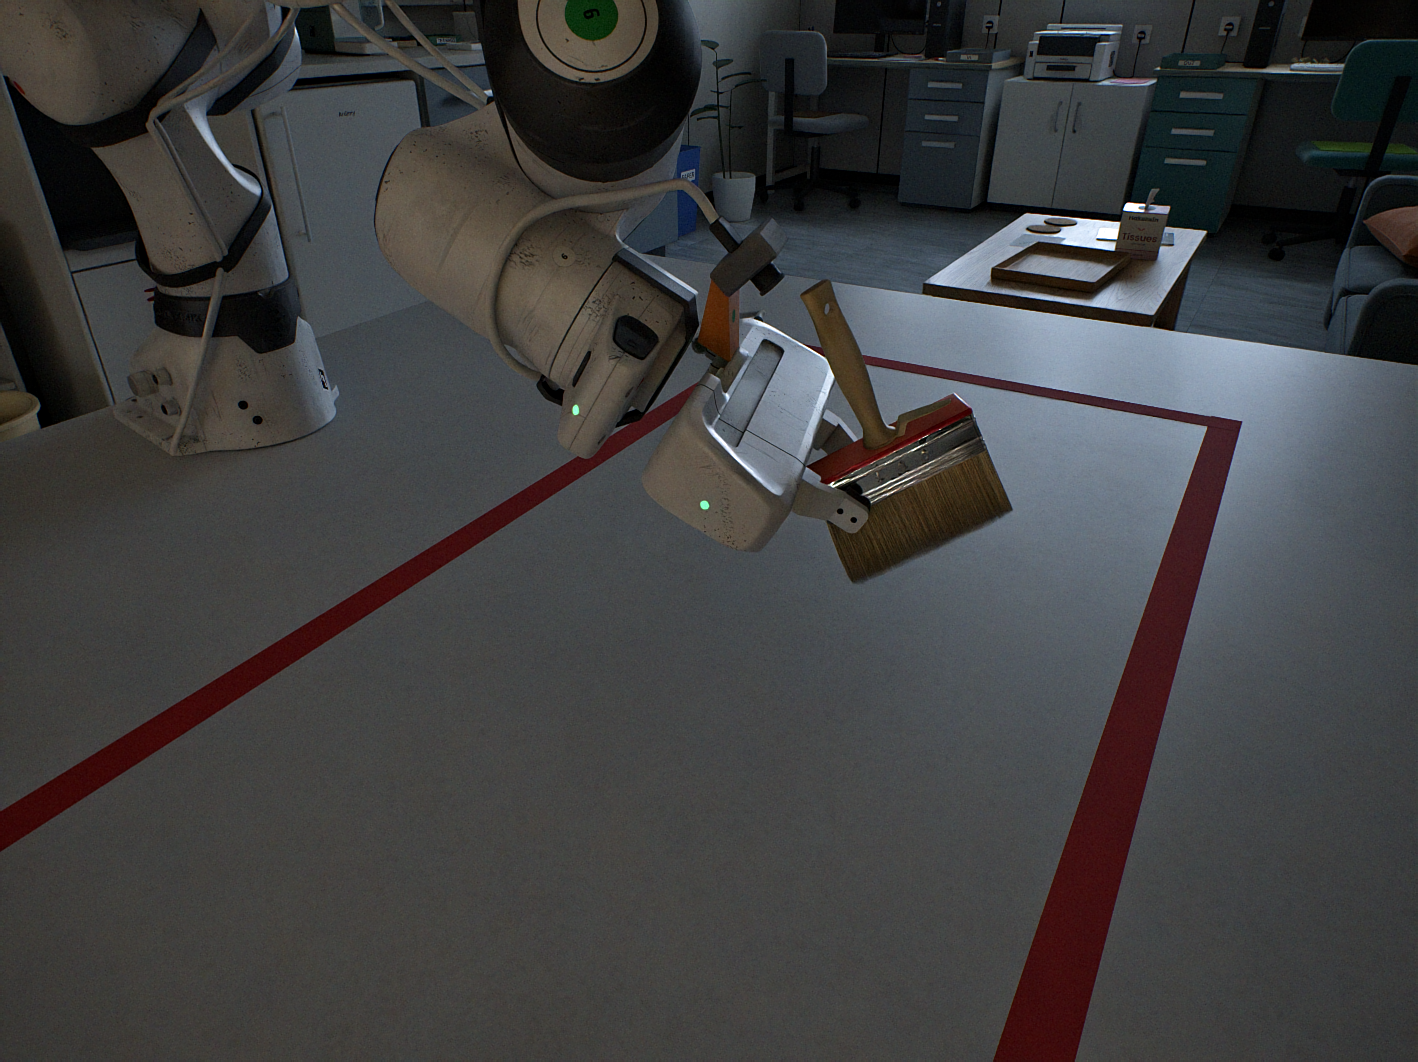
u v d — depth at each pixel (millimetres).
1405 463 875
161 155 768
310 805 508
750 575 707
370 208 2807
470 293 510
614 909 451
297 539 753
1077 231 2929
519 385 1046
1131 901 456
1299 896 459
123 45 707
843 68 5870
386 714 571
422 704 579
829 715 571
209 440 890
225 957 429
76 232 2315
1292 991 416
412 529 767
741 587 693
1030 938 438
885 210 5337
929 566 718
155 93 733
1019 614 663
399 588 691
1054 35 4845
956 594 685
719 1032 398
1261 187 5035
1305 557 731
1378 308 1790
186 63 752
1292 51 4739
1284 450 899
